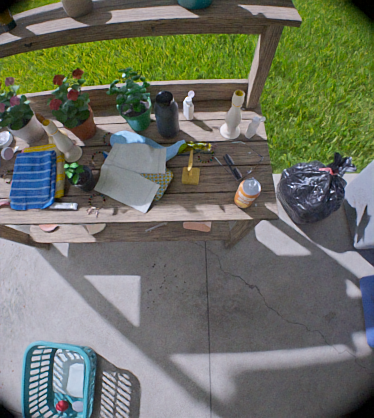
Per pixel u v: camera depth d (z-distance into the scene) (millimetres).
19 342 1429
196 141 890
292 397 1280
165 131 834
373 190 1300
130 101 764
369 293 1345
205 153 862
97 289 1536
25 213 819
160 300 1503
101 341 1429
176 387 1331
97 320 1472
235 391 1311
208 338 1419
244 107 936
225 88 896
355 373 1296
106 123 934
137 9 522
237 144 880
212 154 870
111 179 841
